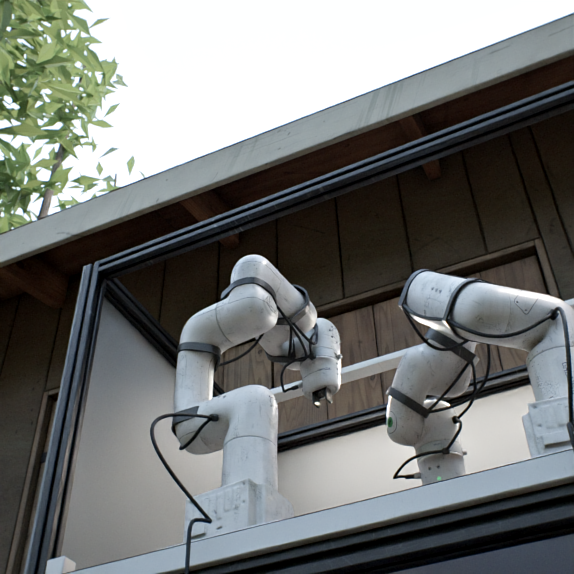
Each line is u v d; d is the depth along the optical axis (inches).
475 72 85.71
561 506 35.95
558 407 38.94
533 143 94.22
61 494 48.97
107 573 43.58
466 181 94.92
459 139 52.33
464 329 43.90
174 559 42.25
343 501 72.70
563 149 91.62
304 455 77.49
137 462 59.63
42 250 100.53
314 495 74.38
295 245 100.52
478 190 93.25
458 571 42.60
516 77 91.99
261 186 103.68
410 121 87.99
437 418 56.29
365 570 38.84
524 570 42.67
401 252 92.41
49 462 50.60
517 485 36.59
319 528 39.65
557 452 36.72
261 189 104.22
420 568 42.25
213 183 93.36
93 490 53.90
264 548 40.33
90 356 56.27
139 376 63.62
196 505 42.73
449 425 56.33
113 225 97.86
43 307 114.52
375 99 90.07
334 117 91.21
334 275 94.62
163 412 65.22
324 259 96.91
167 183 97.08
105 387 58.92
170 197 95.08
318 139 89.99
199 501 45.20
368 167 54.15
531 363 43.54
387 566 38.48
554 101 50.37
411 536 38.16
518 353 79.20
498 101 95.11
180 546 42.57
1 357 111.59
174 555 42.40
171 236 59.13
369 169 54.02
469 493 37.36
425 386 55.12
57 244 99.84
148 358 65.73
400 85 89.72
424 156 53.52
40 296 109.75
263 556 40.54
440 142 52.54
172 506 62.06
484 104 95.27
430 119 96.43
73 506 51.54
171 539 60.52
